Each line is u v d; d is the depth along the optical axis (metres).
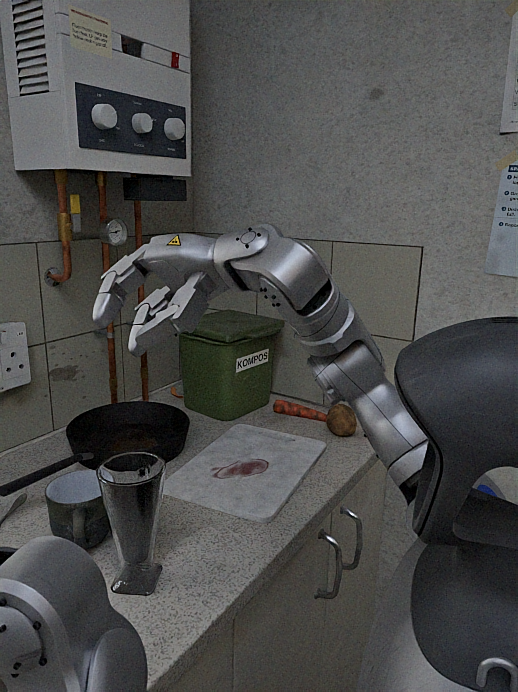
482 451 0.274
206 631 0.612
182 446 1.022
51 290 1.039
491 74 0.935
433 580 0.360
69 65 0.827
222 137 1.274
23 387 1.021
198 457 0.990
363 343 0.528
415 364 0.301
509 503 0.357
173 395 1.327
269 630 0.809
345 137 1.106
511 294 0.994
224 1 1.193
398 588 0.393
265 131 1.207
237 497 0.860
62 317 1.071
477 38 0.935
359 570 1.162
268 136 1.205
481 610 0.318
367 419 0.531
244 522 0.812
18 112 0.901
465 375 0.278
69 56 0.824
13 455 1.006
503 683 0.288
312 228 1.194
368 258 1.125
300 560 0.867
